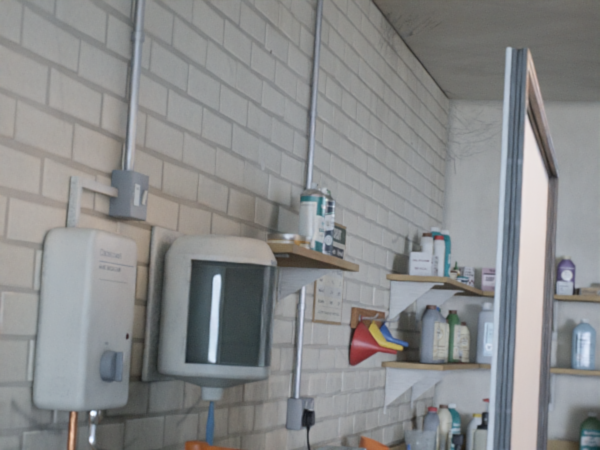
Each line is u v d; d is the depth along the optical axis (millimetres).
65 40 2297
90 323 2207
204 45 3000
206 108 3039
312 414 3801
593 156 6360
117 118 2532
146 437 2741
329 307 4237
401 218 5440
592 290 6169
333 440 4402
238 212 3292
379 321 4965
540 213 2463
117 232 2555
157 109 2737
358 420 4757
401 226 5445
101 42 2453
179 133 2864
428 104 5971
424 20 4982
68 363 2197
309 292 4011
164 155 2789
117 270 2310
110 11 2488
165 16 2756
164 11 2750
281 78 3628
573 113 6401
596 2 4586
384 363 5121
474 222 6465
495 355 1611
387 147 5108
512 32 5090
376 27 4827
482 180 6475
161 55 2745
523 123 1630
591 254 6318
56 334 2207
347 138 4440
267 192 3537
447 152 6529
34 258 2218
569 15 4784
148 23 2666
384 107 5015
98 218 2462
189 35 2901
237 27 3240
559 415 6283
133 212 2508
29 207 2189
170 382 2868
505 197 1627
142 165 2666
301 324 3841
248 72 3331
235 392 3326
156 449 2806
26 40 2155
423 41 5327
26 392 2203
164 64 2763
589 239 6327
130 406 2645
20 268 2166
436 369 5071
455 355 5899
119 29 2529
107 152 2491
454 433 5883
